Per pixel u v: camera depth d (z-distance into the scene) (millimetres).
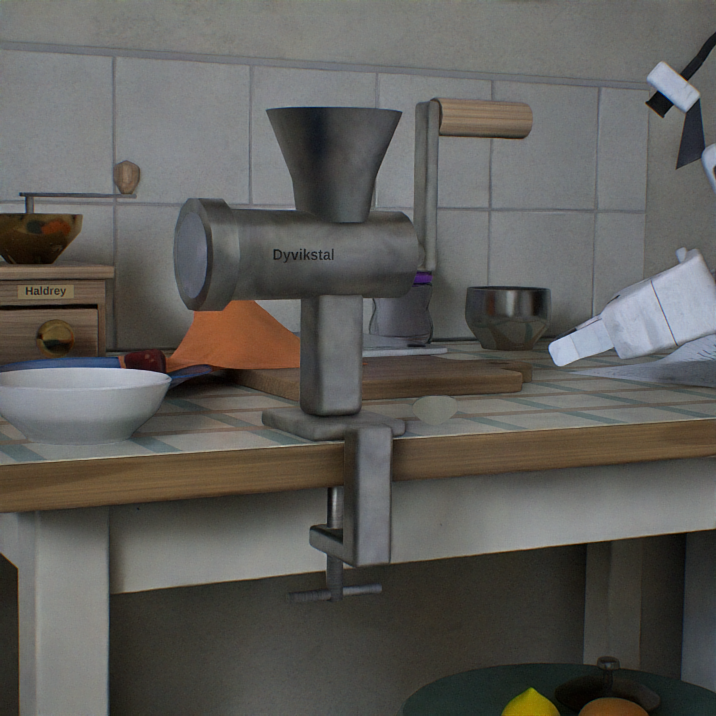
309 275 950
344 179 954
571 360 1012
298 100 1587
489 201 1711
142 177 1516
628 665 1752
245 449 924
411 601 1717
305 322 984
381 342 1475
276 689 1648
